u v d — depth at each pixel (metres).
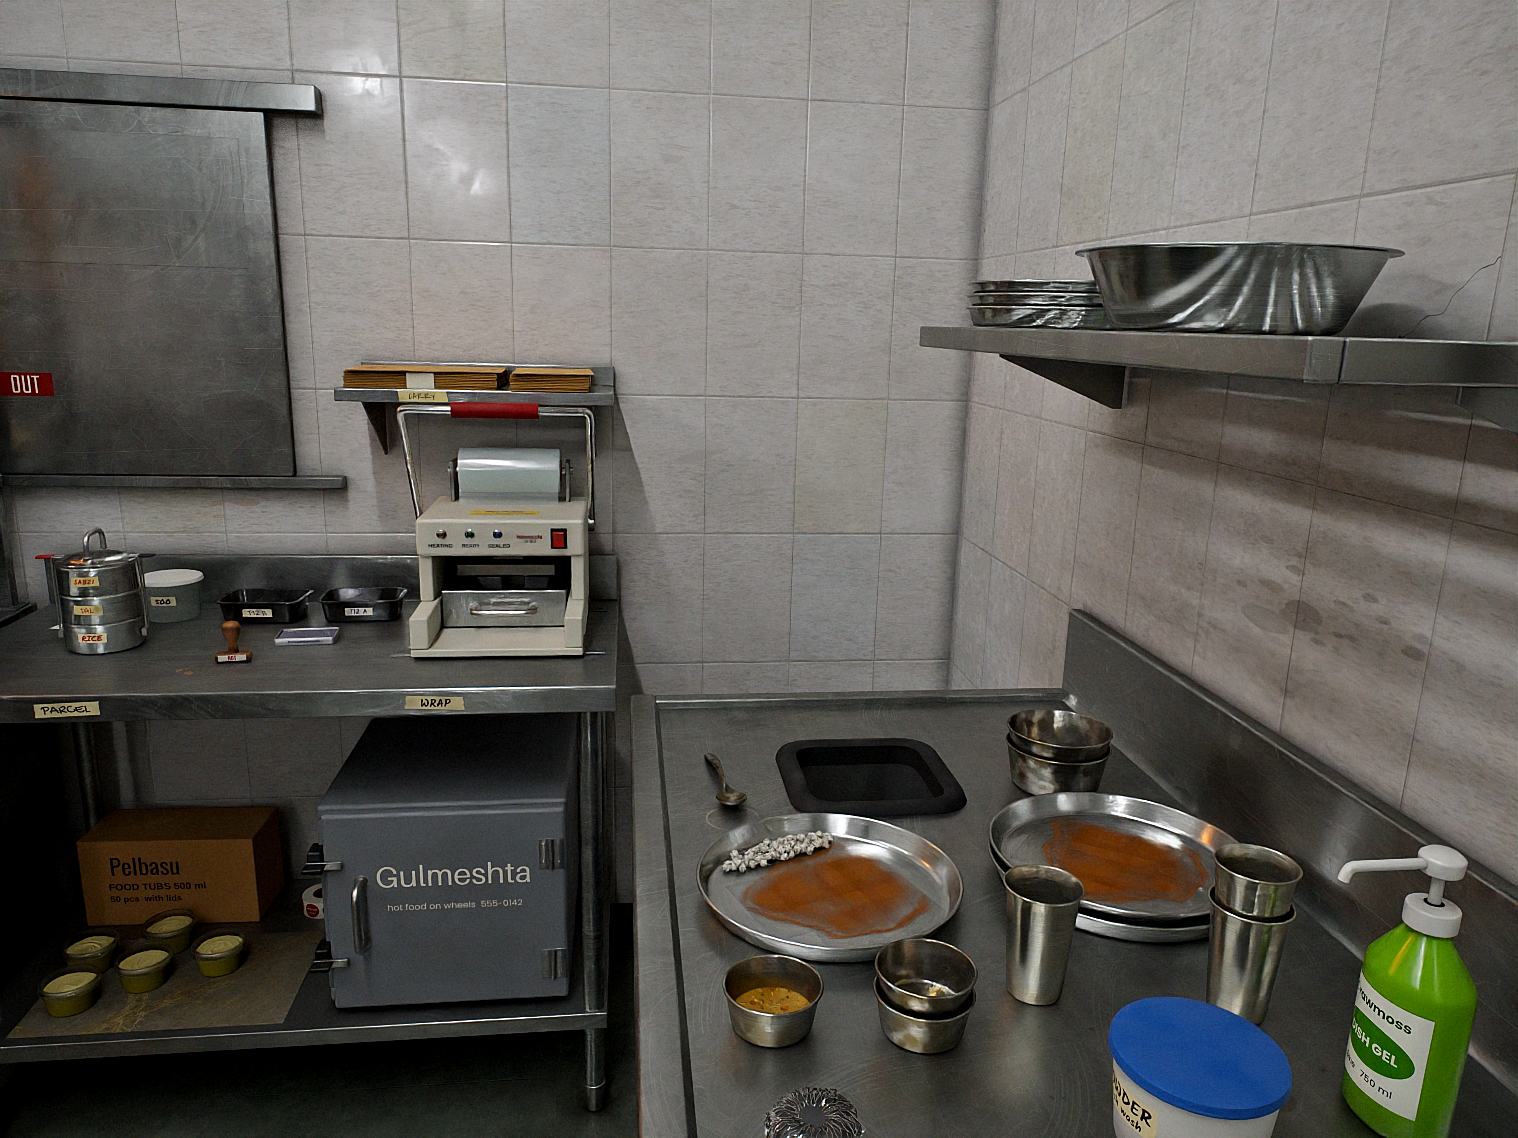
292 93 1.995
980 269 2.259
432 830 1.848
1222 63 1.345
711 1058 0.885
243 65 2.014
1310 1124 0.830
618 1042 2.198
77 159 1.983
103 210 2.009
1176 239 1.458
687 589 2.370
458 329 2.177
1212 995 0.959
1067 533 1.821
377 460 2.218
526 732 2.195
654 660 2.400
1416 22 1.016
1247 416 1.294
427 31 2.040
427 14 2.033
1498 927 0.897
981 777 1.454
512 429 2.238
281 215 2.084
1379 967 0.810
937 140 2.209
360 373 1.956
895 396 2.326
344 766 2.007
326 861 1.831
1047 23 1.897
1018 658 2.050
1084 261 1.749
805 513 2.363
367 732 2.172
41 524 2.163
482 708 1.755
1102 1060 0.896
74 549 2.183
